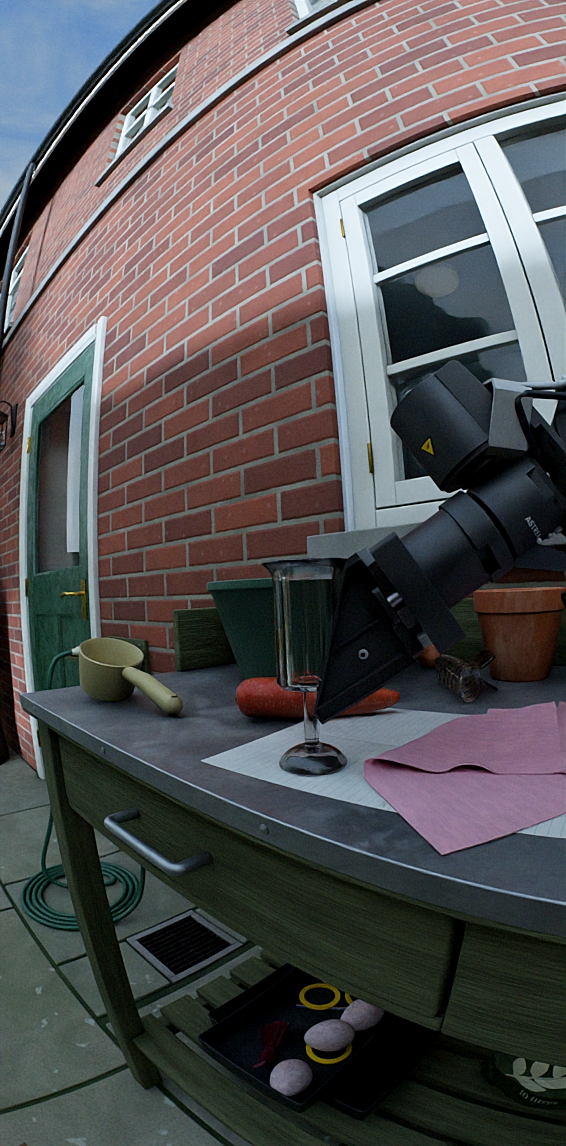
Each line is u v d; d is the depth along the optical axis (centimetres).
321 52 81.0
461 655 70.5
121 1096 51.3
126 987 56.6
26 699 55.0
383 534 77.9
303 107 88.8
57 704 51.8
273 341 100.9
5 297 287.8
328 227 92.3
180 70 174.3
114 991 54.9
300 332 95.1
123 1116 45.8
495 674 55.0
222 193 113.8
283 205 96.6
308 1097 37.2
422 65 61.3
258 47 124.5
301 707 43.5
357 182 84.9
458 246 72.3
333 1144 40.7
